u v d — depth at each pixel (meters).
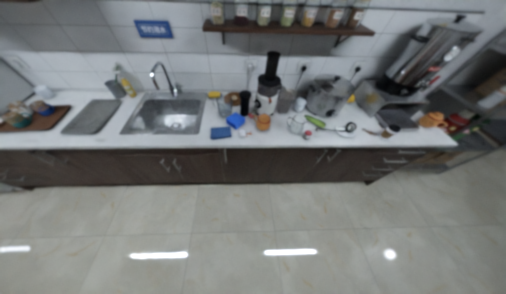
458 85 1.308
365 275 1.253
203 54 1.074
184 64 1.126
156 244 1.339
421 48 0.882
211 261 1.278
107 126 1.030
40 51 1.026
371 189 1.718
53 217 1.446
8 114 0.960
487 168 1.946
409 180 1.803
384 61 1.148
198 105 1.288
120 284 1.174
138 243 1.340
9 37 0.956
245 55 1.087
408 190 1.725
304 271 1.256
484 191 1.747
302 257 1.314
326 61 1.137
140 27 0.924
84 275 1.200
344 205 1.599
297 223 1.478
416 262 1.317
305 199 1.625
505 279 1.265
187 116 1.357
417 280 1.243
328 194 1.667
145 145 0.940
